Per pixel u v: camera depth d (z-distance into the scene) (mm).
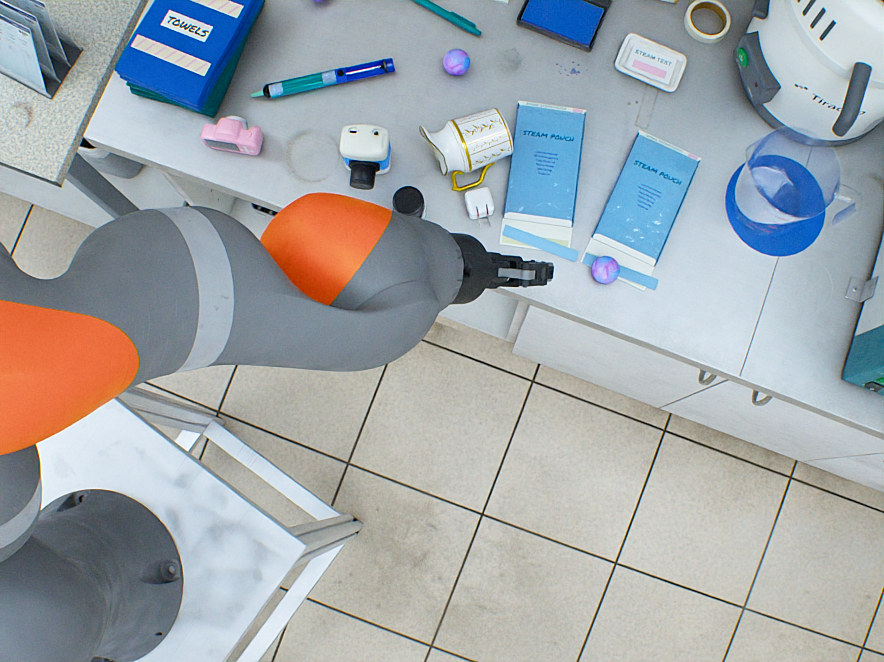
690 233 1412
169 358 815
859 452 1780
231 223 859
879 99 1234
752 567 2236
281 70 1443
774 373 1387
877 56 1121
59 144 1472
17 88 1484
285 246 945
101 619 1056
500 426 2277
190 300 806
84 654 1015
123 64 1364
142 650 1334
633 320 1397
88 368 720
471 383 2289
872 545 2240
